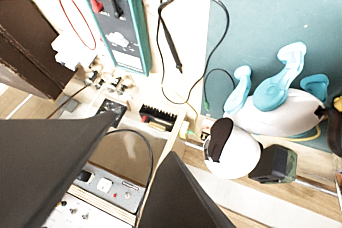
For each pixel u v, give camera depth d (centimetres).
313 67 25.9
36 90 43.4
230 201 67.2
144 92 54.8
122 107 66.5
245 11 22.7
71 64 42.1
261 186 65.5
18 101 71.0
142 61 35.1
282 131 22.7
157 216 6.0
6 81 47.5
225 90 38.4
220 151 25.0
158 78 44.9
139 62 36.2
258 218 63.9
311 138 41.0
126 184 45.7
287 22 22.0
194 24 27.5
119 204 43.8
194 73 37.8
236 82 34.9
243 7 22.4
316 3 19.3
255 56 28.0
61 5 34.7
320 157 48.4
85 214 44.7
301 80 28.4
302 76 27.9
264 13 22.1
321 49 23.3
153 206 6.5
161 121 60.5
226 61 31.2
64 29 41.7
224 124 26.6
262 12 22.1
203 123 52.9
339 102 28.4
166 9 27.0
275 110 22.5
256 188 65.4
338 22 20.1
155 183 7.4
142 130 84.4
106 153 81.2
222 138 25.5
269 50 26.2
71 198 46.6
